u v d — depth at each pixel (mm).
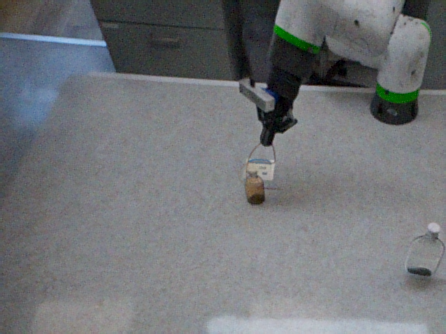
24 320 987
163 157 1298
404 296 1074
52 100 2594
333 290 1073
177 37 2353
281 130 1088
